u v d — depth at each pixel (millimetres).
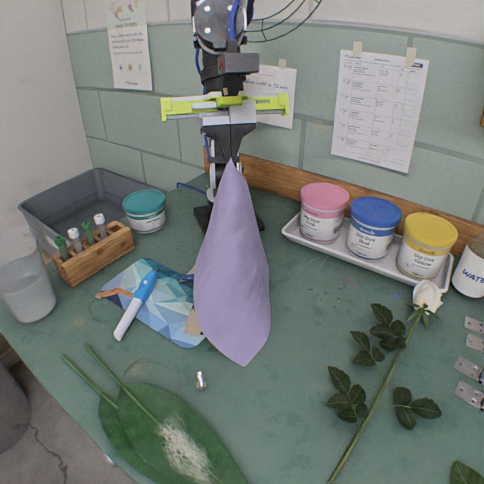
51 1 1077
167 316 588
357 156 771
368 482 360
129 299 621
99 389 466
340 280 666
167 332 559
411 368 493
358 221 669
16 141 1187
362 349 529
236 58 360
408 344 532
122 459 386
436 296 549
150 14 911
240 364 511
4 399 1078
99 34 1078
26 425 1201
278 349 535
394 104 662
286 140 874
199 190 969
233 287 517
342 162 811
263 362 515
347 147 775
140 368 503
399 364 501
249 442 411
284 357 522
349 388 432
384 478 362
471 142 609
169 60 961
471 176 641
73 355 517
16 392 1176
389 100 665
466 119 594
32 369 489
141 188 1322
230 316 526
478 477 341
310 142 836
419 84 612
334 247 749
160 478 367
